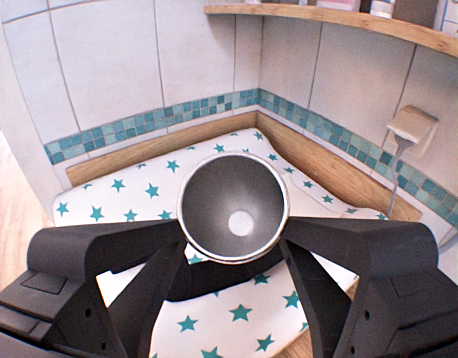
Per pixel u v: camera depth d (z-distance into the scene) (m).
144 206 0.465
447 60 0.241
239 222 0.169
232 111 0.651
